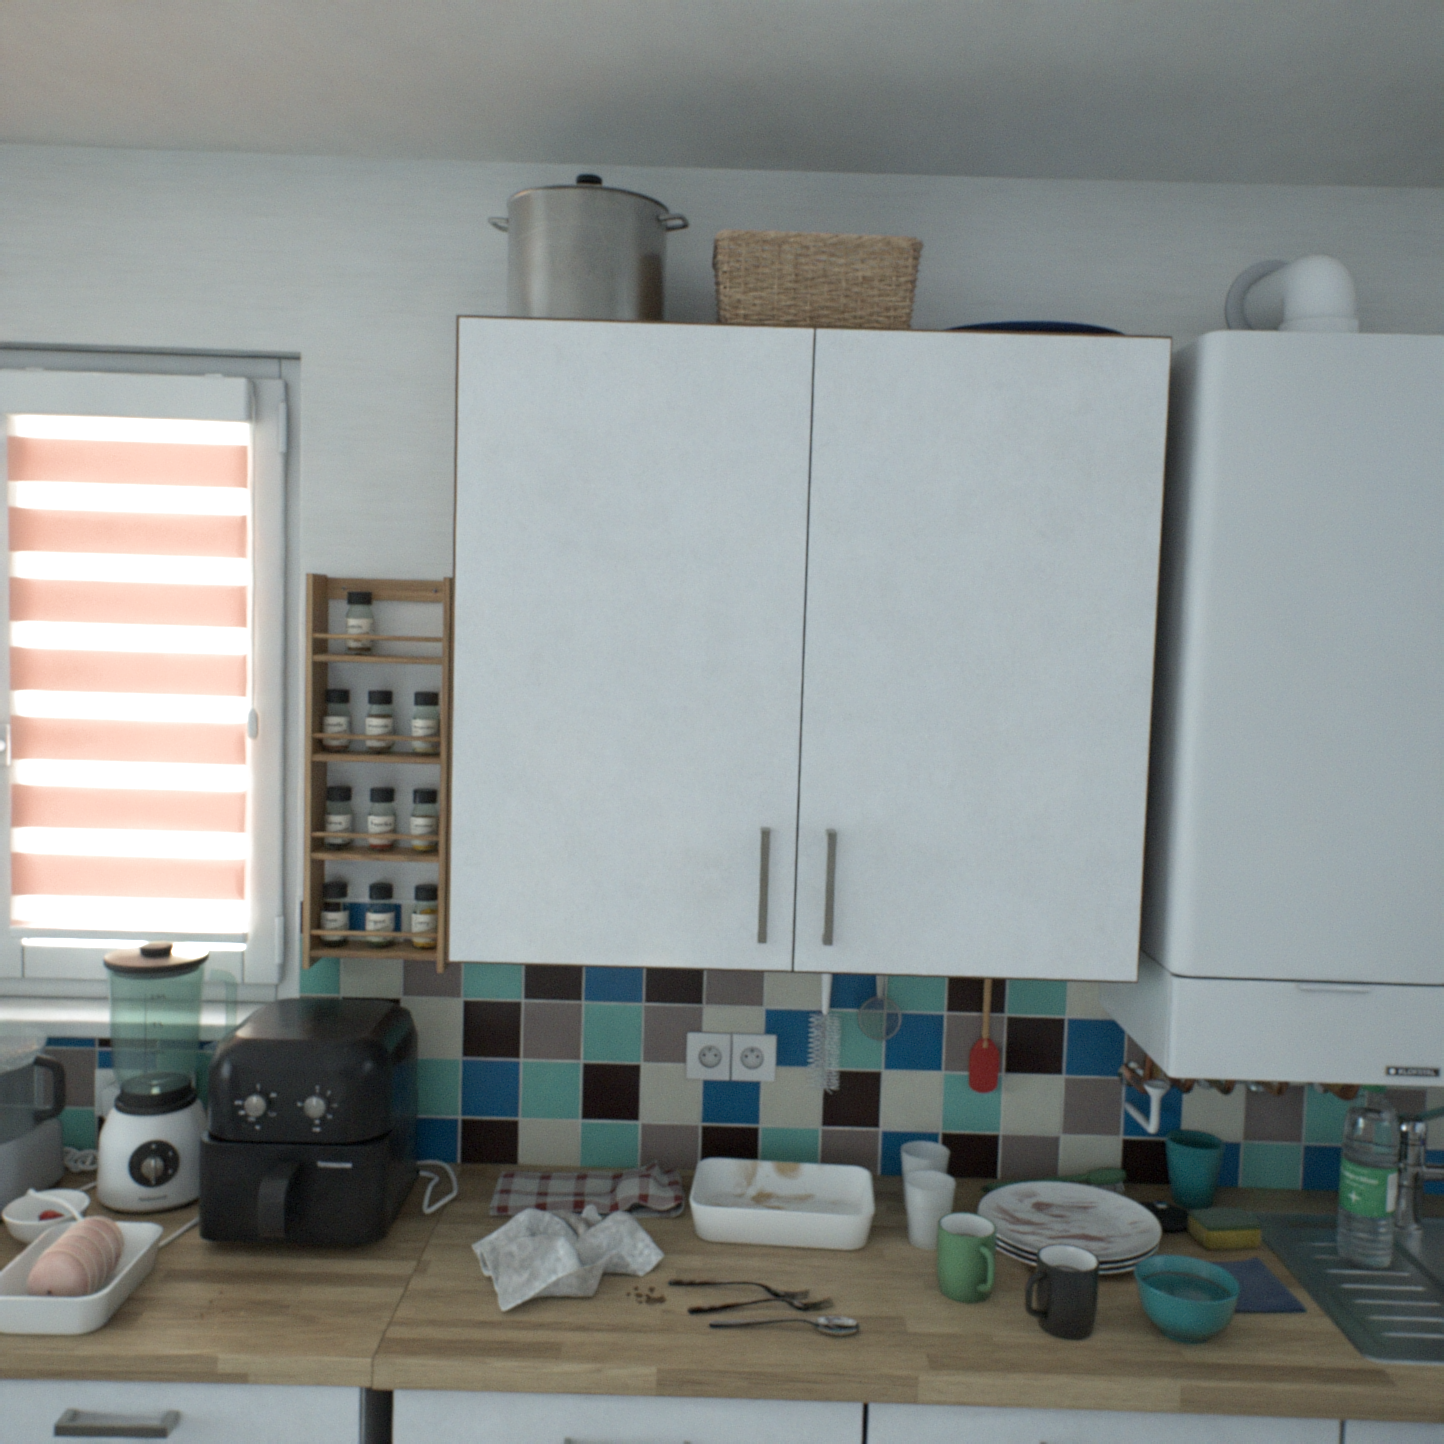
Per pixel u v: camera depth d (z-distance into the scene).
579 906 1.980
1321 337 1.891
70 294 2.261
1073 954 1.985
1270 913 1.950
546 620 1.950
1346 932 1.952
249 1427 1.776
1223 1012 1.960
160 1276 1.946
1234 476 1.905
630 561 1.944
